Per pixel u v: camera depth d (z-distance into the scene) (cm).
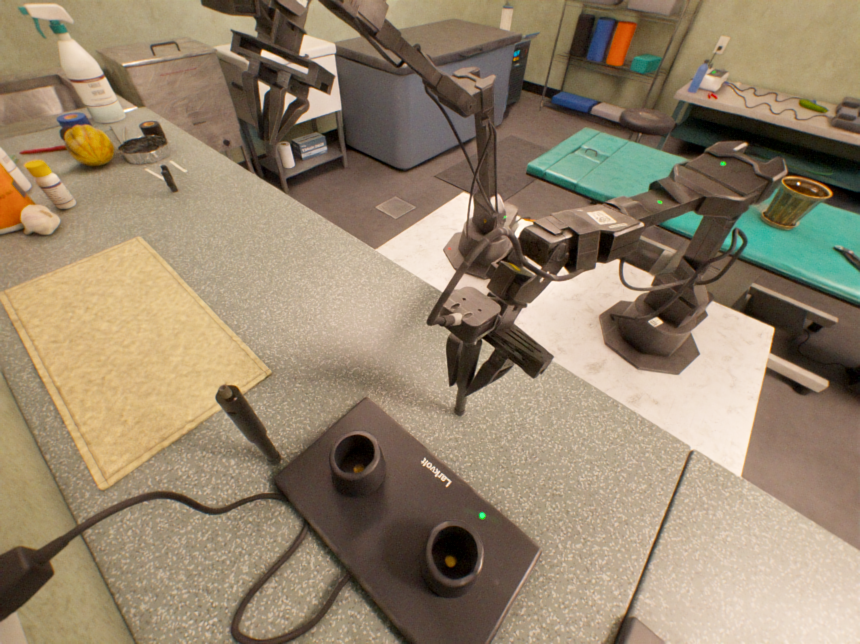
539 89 417.7
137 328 62.2
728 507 47.4
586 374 77.1
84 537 42.4
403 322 66.0
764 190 47.6
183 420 51.7
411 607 37.9
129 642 36.3
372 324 65.4
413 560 40.7
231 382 56.0
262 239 80.2
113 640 34.5
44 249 75.1
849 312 203.3
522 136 342.8
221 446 50.0
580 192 174.8
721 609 40.3
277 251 77.7
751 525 46.1
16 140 105.9
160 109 186.7
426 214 250.5
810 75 283.6
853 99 266.2
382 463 44.5
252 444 50.3
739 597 41.1
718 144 51.4
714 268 174.6
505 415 54.7
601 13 345.0
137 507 44.6
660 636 38.6
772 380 170.9
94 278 69.6
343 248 79.2
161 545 42.2
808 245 146.6
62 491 45.5
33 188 89.8
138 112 122.4
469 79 67.1
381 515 43.5
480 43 275.1
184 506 44.9
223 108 207.7
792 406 162.1
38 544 35.2
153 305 65.7
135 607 38.5
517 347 40.1
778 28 281.1
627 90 364.8
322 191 264.7
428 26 306.0
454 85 61.6
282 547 42.5
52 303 65.0
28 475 42.3
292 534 43.4
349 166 291.0
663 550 43.9
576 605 40.1
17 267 71.3
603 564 42.7
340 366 59.3
